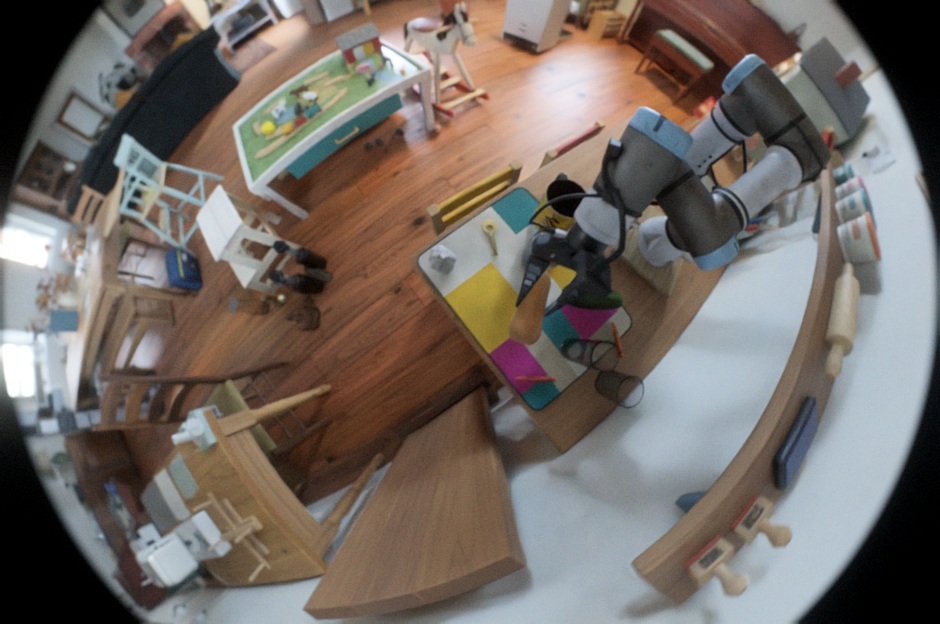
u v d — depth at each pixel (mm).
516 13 1204
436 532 286
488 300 498
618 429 403
